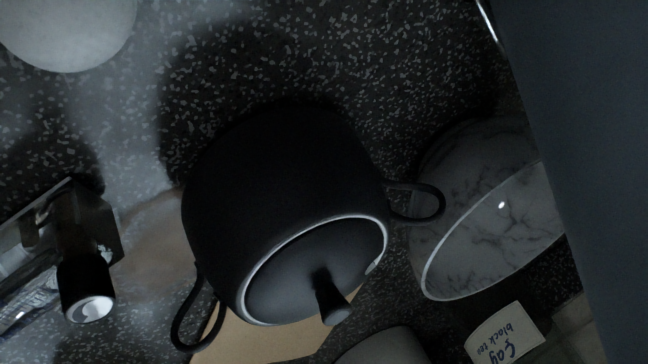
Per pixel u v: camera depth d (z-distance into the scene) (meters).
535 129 0.189
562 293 0.587
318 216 0.223
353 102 0.287
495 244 0.393
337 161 0.236
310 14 0.235
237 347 0.418
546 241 0.381
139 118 0.233
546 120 0.178
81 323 0.218
